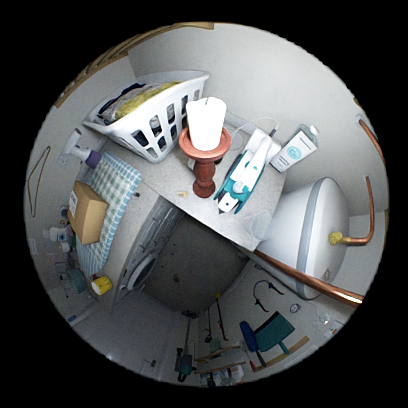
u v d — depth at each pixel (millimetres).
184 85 137
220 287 1097
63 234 198
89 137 250
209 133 94
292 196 324
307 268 154
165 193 343
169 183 348
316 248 153
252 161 211
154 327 540
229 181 288
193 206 339
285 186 553
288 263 228
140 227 324
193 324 826
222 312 790
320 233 157
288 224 272
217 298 1066
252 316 475
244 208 343
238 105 288
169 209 607
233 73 153
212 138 104
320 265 142
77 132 124
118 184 252
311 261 152
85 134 212
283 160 300
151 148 365
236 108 308
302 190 282
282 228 296
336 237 120
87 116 139
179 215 933
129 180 255
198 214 336
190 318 857
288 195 364
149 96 166
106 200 243
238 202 307
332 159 179
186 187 348
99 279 221
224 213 339
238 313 618
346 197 195
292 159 265
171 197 342
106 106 164
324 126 121
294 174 422
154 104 138
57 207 167
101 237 224
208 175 207
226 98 279
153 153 361
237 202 311
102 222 227
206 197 340
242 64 103
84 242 152
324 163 228
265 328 260
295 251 208
